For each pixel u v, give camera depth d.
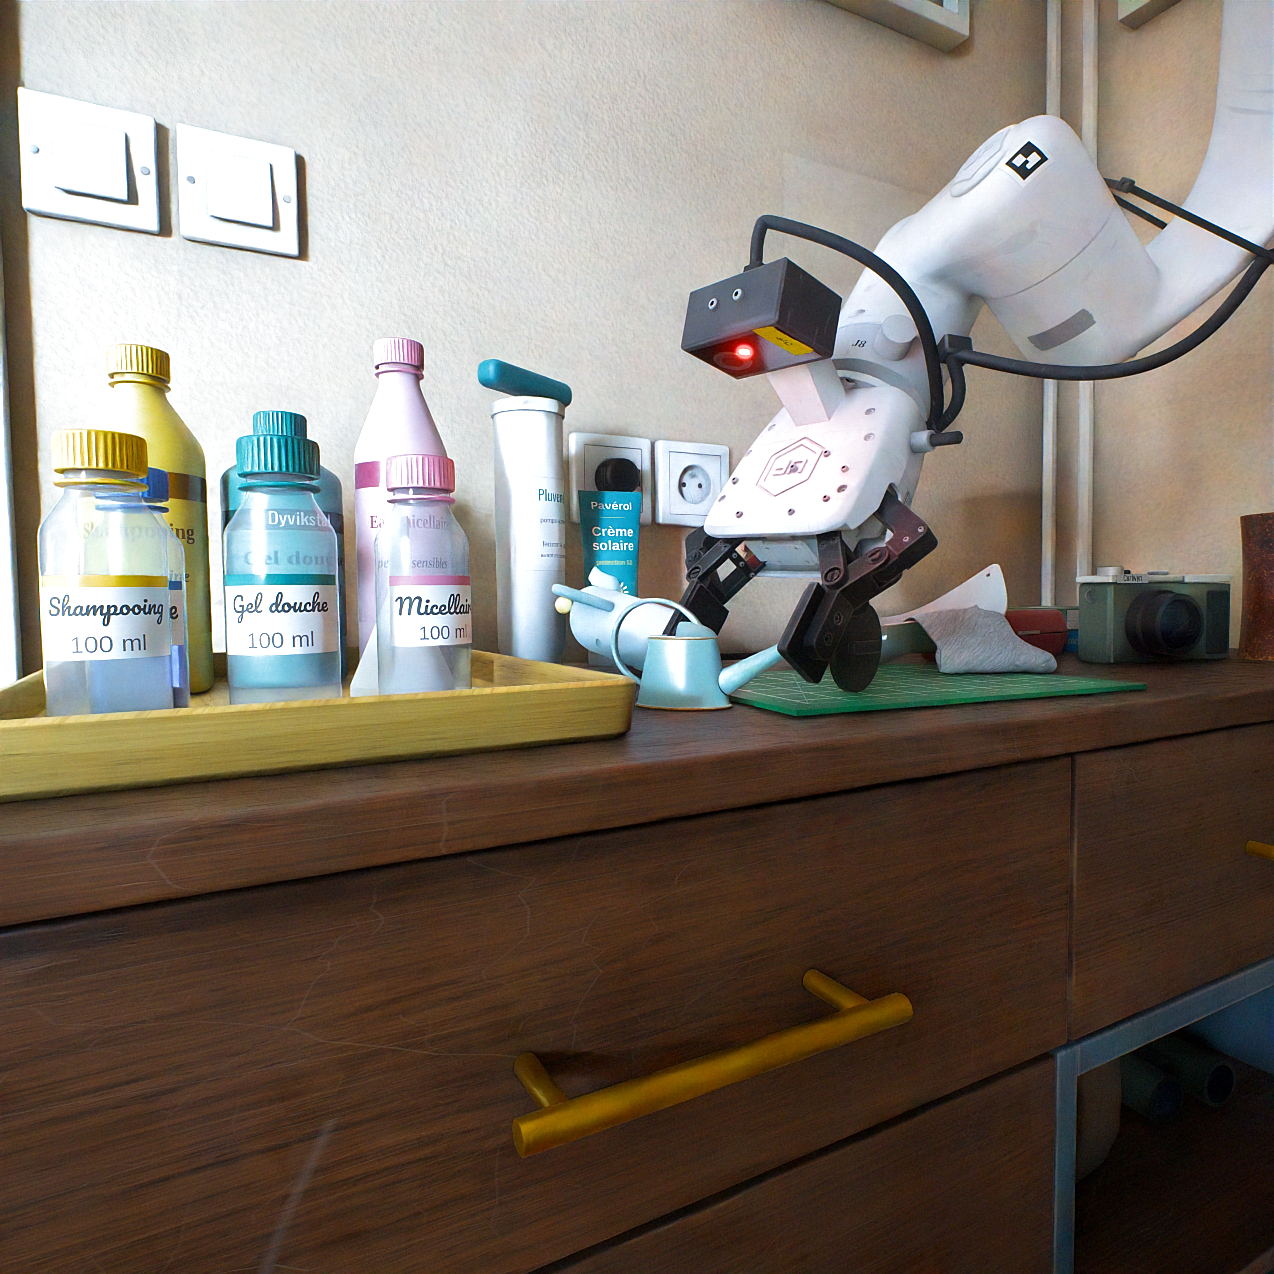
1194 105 0.905
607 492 0.704
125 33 0.585
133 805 0.239
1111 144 0.987
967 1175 0.397
